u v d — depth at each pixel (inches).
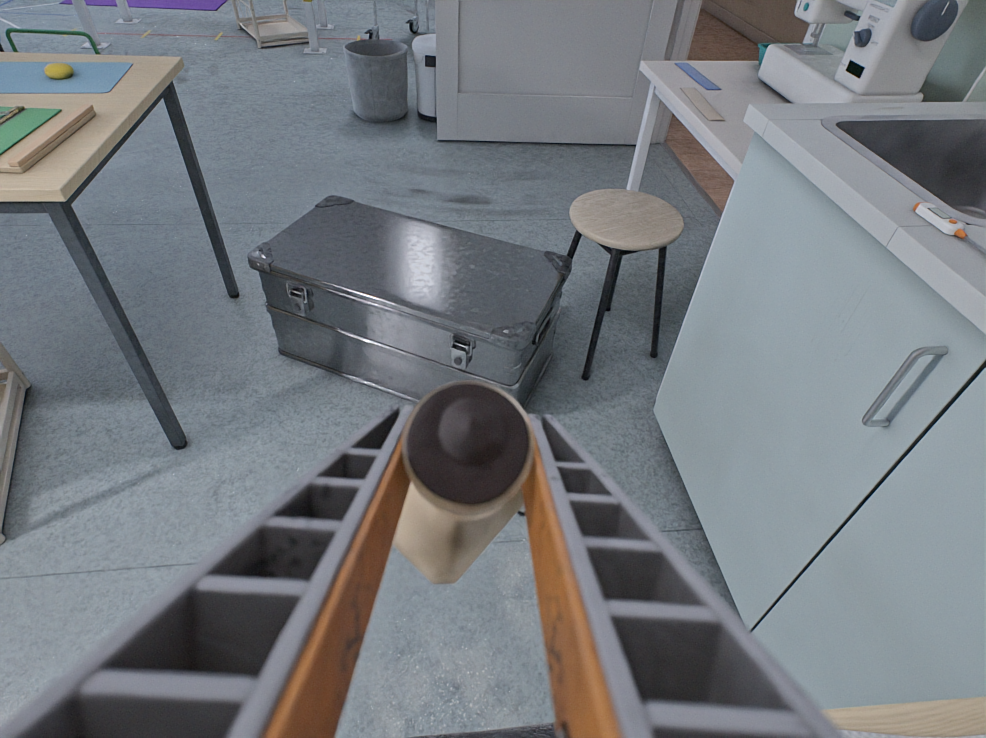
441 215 96.99
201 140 114.90
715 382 47.71
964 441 26.03
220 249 73.16
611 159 115.88
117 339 49.32
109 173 103.12
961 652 26.69
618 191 66.07
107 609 47.62
